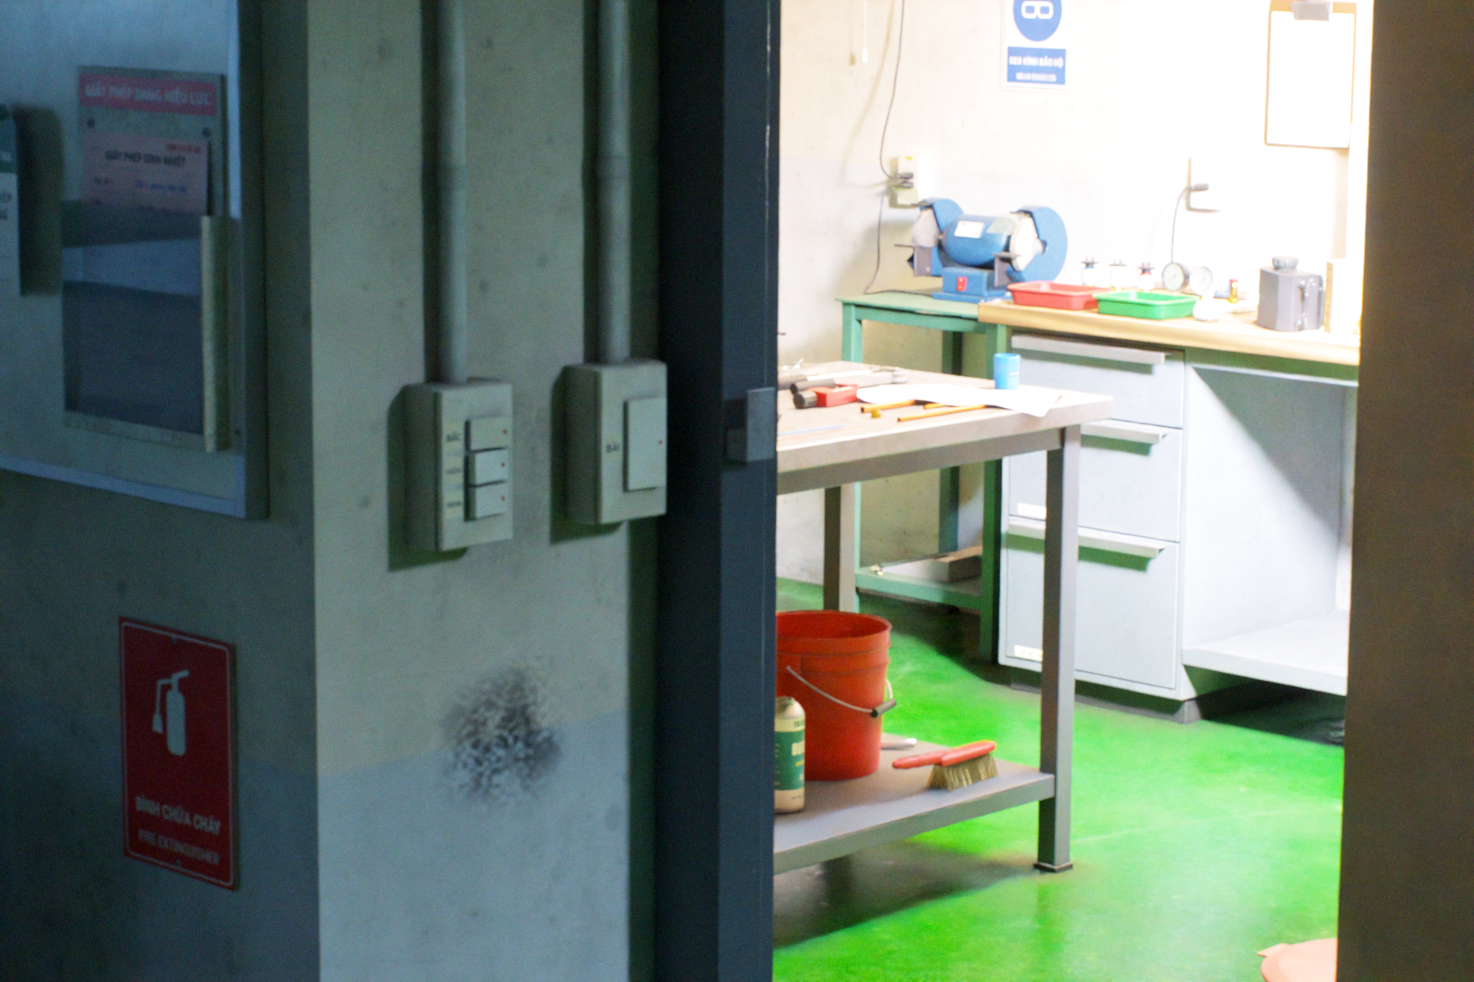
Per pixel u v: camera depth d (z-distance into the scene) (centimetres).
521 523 261.2
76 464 263.1
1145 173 789.9
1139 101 788.7
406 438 251.4
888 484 856.5
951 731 722.0
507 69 254.6
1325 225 757.2
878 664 609.8
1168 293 765.8
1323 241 758.1
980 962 564.3
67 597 269.3
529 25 255.6
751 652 270.4
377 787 254.0
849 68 849.5
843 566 645.5
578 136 260.6
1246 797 670.2
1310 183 758.7
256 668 253.4
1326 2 748.4
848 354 805.1
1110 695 742.6
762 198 265.0
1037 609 749.9
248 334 246.7
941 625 828.1
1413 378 371.5
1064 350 732.0
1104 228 800.0
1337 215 754.7
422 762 256.9
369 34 244.7
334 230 244.6
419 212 250.1
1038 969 560.8
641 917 276.0
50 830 274.7
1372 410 375.6
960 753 605.0
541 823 266.6
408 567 253.6
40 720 273.9
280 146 244.3
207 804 259.0
